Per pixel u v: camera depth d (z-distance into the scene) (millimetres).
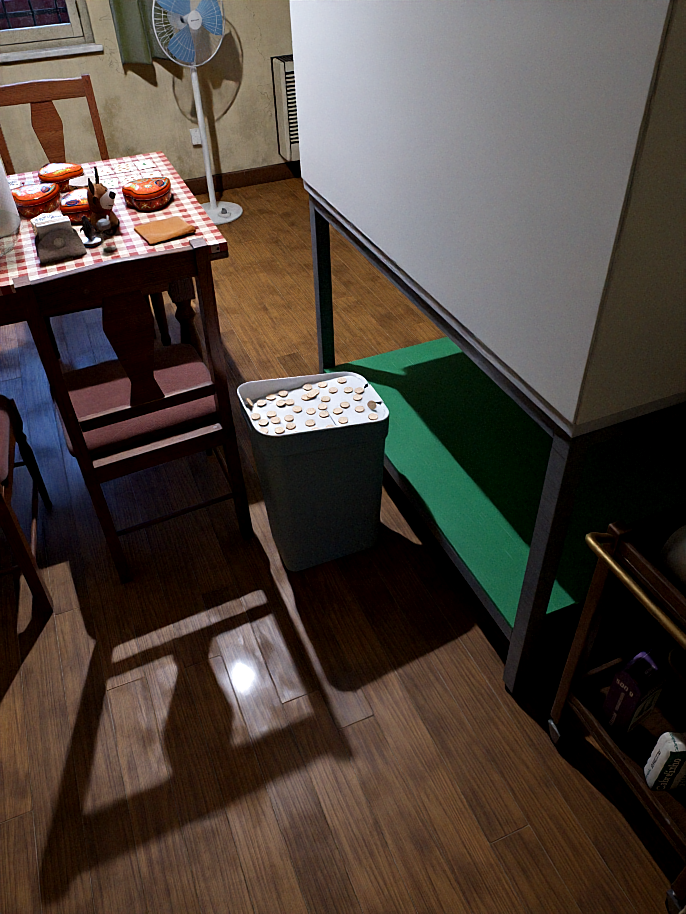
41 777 1659
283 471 1810
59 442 2601
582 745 1677
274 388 1928
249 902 1449
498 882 1463
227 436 1967
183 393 1831
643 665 1392
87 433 1880
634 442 2139
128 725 1751
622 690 1407
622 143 916
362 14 1472
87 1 3624
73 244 1995
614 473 2038
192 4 3436
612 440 2149
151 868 1504
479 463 2089
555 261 1110
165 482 2418
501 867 1484
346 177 1788
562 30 960
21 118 3817
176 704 1790
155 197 2230
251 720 1751
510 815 1562
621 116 906
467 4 1136
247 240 3880
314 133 1907
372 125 1571
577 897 1438
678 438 2036
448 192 1350
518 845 1515
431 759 1663
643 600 1090
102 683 1842
